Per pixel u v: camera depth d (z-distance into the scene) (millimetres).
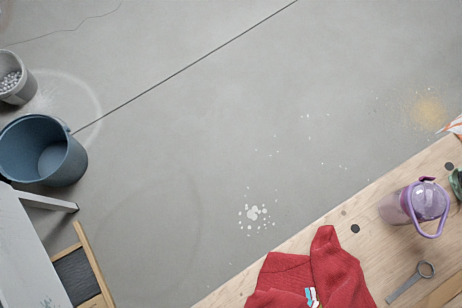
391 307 793
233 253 1698
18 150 1694
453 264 811
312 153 1801
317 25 1968
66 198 1783
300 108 1859
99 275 1665
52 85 1927
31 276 1011
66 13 2025
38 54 1971
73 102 1901
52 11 2030
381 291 801
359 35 1946
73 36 1992
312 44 1942
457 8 1962
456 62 1892
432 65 1892
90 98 1904
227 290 809
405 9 1972
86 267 1688
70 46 1978
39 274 1058
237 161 1802
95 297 1652
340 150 1800
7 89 1900
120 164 1816
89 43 1980
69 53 1968
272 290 788
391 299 795
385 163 1779
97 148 1839
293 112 1855
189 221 1739
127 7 2026
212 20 1994
